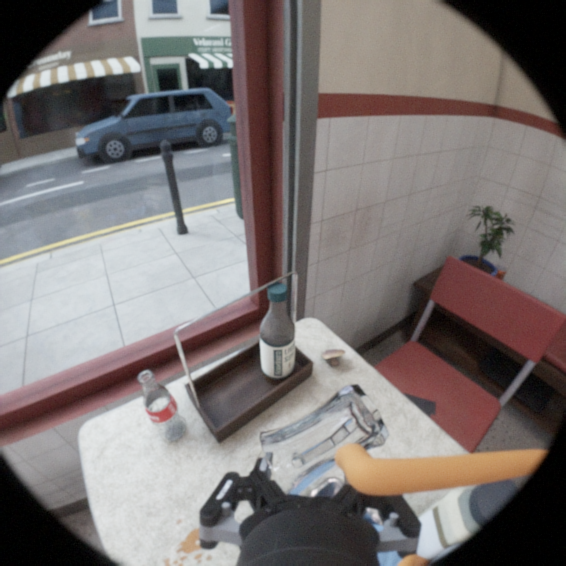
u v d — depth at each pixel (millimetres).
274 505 162
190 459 470
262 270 915
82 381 745
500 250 1095
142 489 425
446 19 731
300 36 499
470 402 805
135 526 377
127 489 423
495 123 1156
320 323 743
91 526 876
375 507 188
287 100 599
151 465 459
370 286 1241
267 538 115
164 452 479
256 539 119
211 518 154
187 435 506
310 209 732
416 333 1011
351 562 96
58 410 728
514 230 1250
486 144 1228
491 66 976
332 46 603
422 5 661
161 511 399
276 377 567
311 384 594
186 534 374
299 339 698
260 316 1022
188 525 385
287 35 525
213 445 491
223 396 567
